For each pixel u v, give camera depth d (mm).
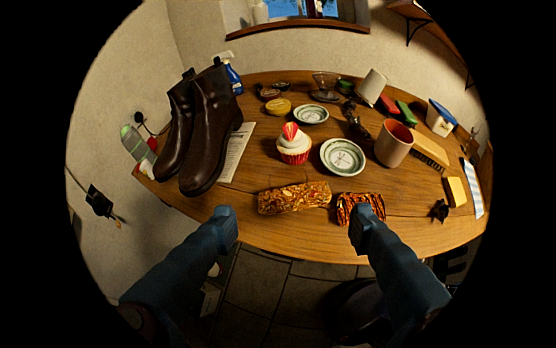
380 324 231
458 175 160
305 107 376
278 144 261
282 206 209
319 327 503
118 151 299
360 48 321
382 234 59
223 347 349
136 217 407
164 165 271
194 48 436
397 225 171
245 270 877
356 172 224
